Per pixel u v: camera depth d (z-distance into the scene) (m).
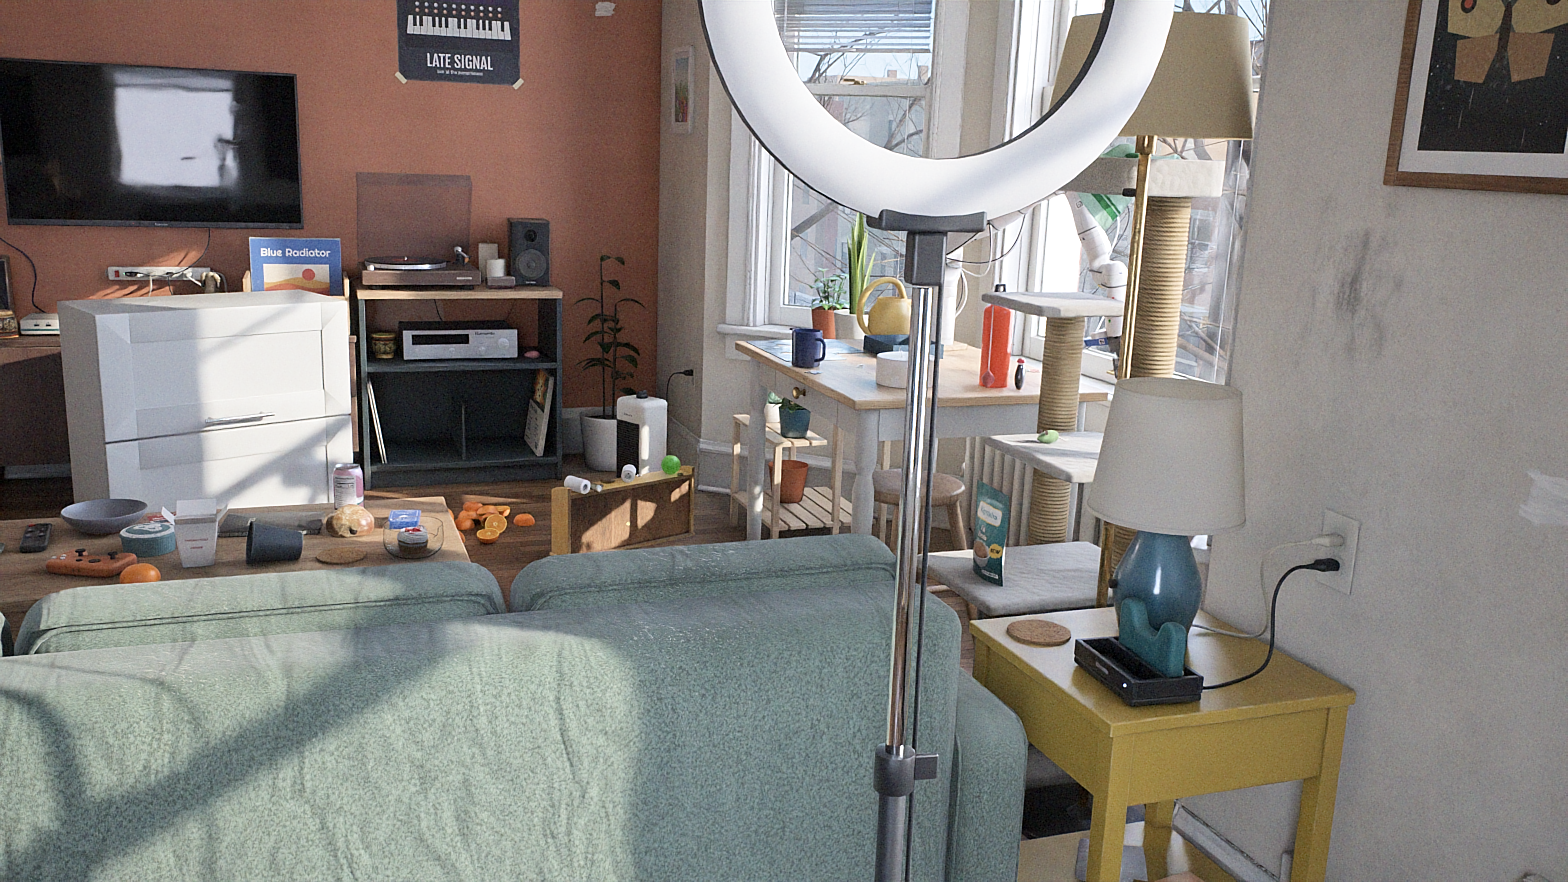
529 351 5.175
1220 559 2.257
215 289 4.853
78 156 4.728
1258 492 2.160
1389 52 1.870
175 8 4.791
